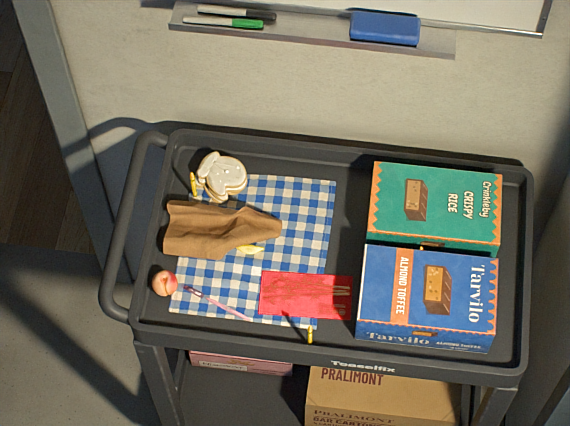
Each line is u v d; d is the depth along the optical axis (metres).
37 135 3.096
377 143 2.139
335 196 2.085
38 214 2.965
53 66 2.028
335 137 2.141
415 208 1.967
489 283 1.891
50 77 2.061
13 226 2.946
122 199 2.001
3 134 3.099
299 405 2.512
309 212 2.067
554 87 1.901
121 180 2.407
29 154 3.064
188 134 2.104
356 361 1.886
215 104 2.096
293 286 1.987
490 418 2.055
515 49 1.825
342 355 1.873
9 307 2.824
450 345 1.907
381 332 1.894
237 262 2.009
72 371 2.734
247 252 2.020
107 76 2.060
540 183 2.183
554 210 2.238
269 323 1.952
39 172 3.033
